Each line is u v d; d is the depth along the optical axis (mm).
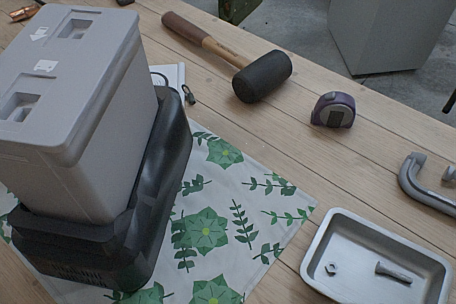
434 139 543
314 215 477
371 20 1633
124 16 347
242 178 514
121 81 339
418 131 553
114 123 336
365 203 485
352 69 1893
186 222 478
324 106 530
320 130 562
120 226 361
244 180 512
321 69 646
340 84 621
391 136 549
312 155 535
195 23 747
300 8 2328
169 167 444
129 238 377
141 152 415
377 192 493
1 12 804
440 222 463
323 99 535
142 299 421
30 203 362
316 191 498
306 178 511
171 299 420
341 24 1974
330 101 524
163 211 441
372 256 437
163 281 433
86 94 284
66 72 301
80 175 293
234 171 522
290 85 625
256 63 578
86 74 299
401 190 493
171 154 445
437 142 539
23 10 767
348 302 382
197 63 671
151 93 420
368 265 430
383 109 583
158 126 434
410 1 1552
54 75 300
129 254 373
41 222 361
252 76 563
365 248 443
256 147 548
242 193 500
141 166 412
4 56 318
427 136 546
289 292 420
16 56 317
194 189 507
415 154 501
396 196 488
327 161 527
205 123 581
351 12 1832
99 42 324
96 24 341
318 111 541
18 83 300
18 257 459
